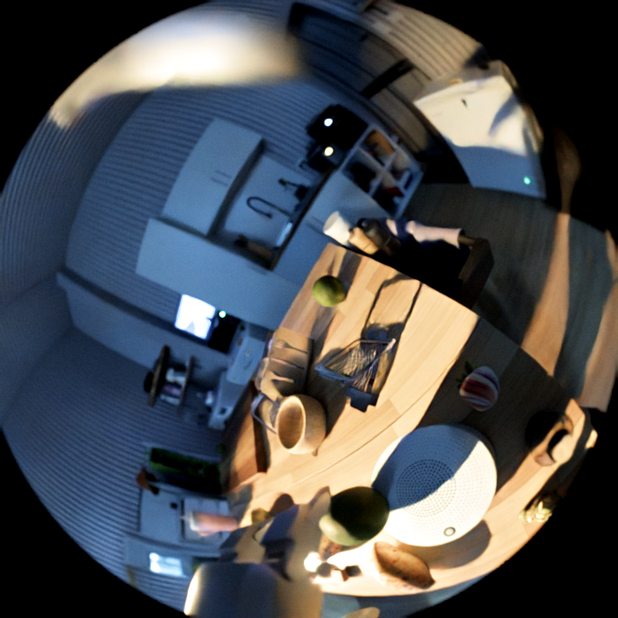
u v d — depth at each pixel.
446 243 0.273
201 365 2.359
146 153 0.991
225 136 0.989
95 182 0.851
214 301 1.478
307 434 0.273
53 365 0.792
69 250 1.028
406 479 0.115
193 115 0.937
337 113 1.000
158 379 1.823
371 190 1.416
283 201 1.647
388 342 0.260
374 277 0.354
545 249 0.323
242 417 0.632
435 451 0.110
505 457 0.058
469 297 0.215
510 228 0.554
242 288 1.486
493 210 0.668
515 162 0.285
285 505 0.269
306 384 0.419
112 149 0.744
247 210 1.612
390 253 0.340
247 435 0.527
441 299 0.209
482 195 0.745
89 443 0.693
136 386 1.770
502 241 0.617
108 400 1.296
